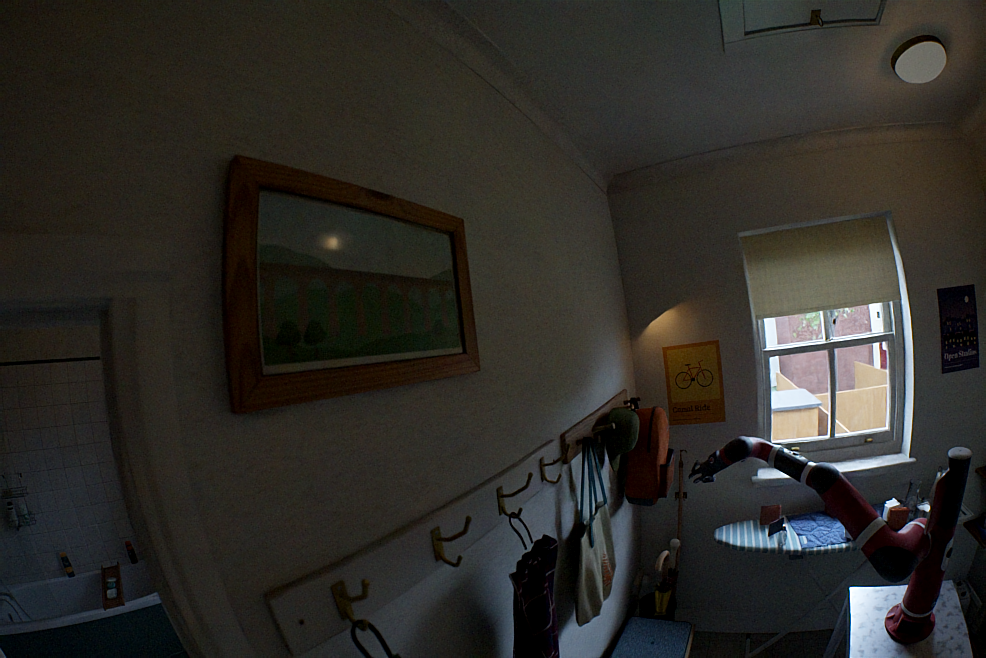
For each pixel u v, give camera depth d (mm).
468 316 665
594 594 875
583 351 1206
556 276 1089
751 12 567
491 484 663
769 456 1124
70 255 183
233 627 251
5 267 122
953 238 736
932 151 731
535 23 737
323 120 457
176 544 235
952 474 367
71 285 188
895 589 507
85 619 794
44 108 132
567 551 961
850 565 1048
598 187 1742
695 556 1602
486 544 657
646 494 1330
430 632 496
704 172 1548
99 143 202
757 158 1370
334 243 452
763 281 1454
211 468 298
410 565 473
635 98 1085
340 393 428
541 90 1046
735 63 813
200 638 219
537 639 590
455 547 557
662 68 903
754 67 809
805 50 647
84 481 1422
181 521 246
